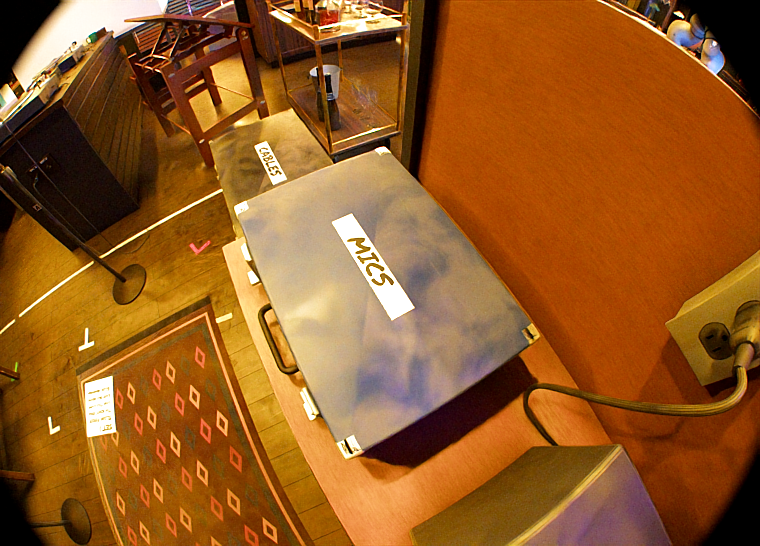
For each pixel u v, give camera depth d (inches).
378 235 14.88
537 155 11.73
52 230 51.05
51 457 35.77
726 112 3.99
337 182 16.60
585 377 14.45
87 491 34.19
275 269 14.05
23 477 29.45
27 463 33.70
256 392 45.26
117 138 59.63
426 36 12.97
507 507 8.81
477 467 13.69
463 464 13.80
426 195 16.11
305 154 43.82
